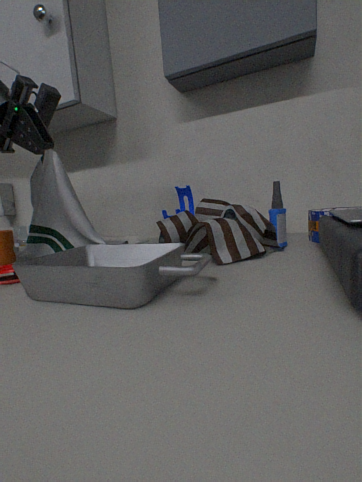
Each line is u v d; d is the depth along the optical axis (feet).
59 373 0.443
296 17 1.411
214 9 1.577
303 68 1.689
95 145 2.473
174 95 2.076
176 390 0.381
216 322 0.582
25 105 1.444
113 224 2.525
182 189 1.924
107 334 0.567
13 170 3.012
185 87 1.947
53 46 1.879
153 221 2.332
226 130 1.949
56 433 0.323
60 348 0.524
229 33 1.562
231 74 1.801
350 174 1.669
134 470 0.270
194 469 0.266
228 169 1.986
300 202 1.814
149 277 0.684
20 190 3.014
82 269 0.684
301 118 1.736
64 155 2.653
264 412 0.330
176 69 1.729
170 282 0.844
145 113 2.205
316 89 1.677
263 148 1.861
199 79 1.837
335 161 1.692
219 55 1.604
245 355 0.452
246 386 0.377
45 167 1.508
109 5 2.194
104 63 2.169
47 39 1.892
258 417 0.323
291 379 0.384
